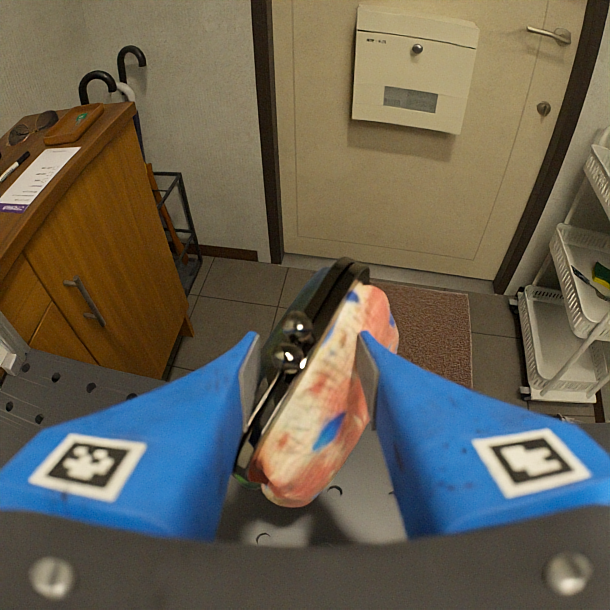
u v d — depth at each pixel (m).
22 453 0.063
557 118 0.966
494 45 0.863
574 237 1.218
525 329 1.305
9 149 0.672
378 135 1.168
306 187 1.370
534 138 1.044
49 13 0.736
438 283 1.537
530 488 0.055
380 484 0.321
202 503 0.069
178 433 0.078
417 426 0.082
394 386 0.104
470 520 0.052
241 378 0.118
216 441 0.085
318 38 0.959
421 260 1.533
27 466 0.058
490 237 1.378
